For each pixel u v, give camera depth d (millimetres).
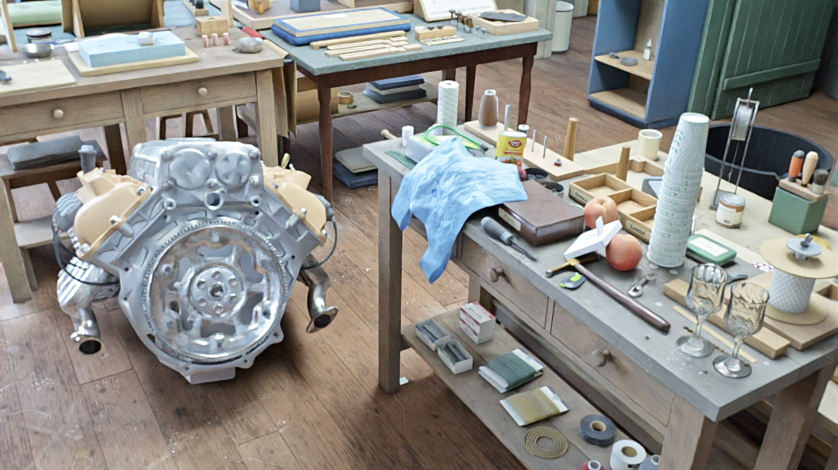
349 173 4083
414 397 2628
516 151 2070
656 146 2844
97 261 2235
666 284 1606
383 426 2502
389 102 4560
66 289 2402
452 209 1903
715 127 3688
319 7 3934
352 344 2875
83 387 2629
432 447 2427
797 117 5143
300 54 3407
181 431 2460
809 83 5420
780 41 5036
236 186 2358
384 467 2349
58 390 2613
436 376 2727
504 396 2283
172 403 2572
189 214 2348
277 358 2791
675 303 1585
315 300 2628
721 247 1740
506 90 5477
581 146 4608
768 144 3700
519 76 5766
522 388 2317
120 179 2303
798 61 5237
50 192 3901
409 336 2528
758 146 3726
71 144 3224
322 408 2568
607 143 4660
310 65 3275
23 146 3195
